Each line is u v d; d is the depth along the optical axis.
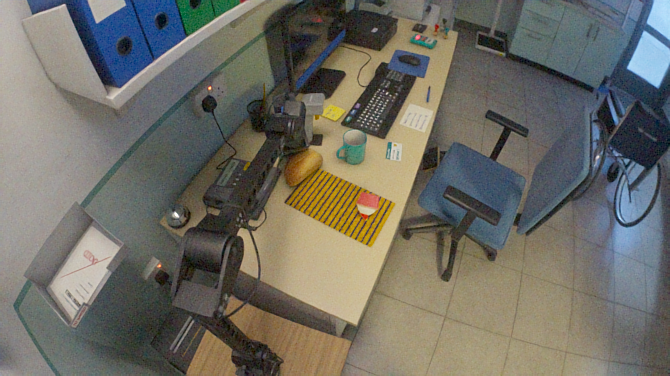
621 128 1.253
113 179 0.707
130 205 0.790
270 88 1.316
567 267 1.457
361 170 1.016
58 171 0.535
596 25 2.025
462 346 1.270
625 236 1.520
